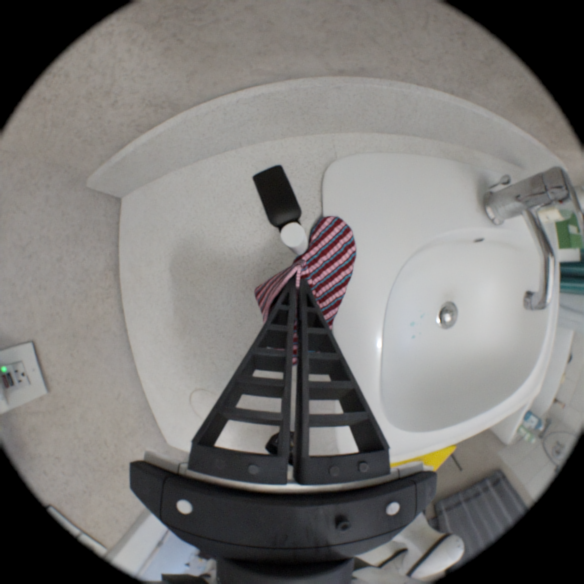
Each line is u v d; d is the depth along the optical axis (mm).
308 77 124
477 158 164
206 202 230
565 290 261
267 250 223
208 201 229
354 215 194
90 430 141
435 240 191
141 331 263
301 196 212
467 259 275
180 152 195
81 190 170
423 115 134
